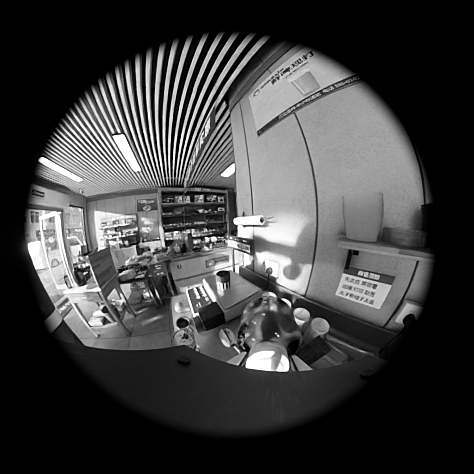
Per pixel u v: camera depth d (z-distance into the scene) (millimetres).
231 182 3468
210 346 268
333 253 282
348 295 206
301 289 411
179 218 3478
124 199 2285
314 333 197
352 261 215
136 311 1015
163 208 3112
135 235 2642
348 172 181
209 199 3748
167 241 3319
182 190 2971
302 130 261
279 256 527
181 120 977
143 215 2754
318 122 184
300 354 173
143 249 2842
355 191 180
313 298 349
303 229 392
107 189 1688
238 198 786
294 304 420
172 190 2798
